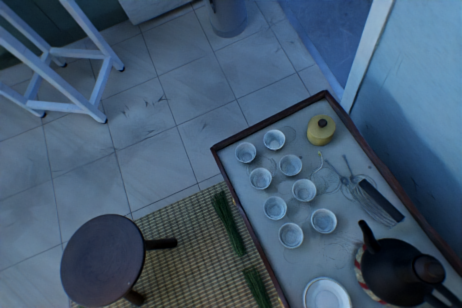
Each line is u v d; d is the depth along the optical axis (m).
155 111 1.645
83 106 1.493
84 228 1.109
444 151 0.876
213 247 1.333
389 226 0.807
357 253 0.819
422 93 0.858
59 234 1.477
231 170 0.979
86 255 1.076
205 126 1.563
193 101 1.629
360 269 0.796
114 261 1.053
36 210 1.542
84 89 1.774
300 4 1.743
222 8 1.560
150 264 1.351
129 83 1.740
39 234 1.493
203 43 1.759
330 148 0.953
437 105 0.824
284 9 1.746
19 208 1.561
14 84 1.865
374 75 1.043
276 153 0.975
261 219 0.908
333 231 0.865
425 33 0.764
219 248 1.327
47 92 1.807
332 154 0.945
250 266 1.281
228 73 1.658
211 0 1.499
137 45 1.832
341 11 1.679
